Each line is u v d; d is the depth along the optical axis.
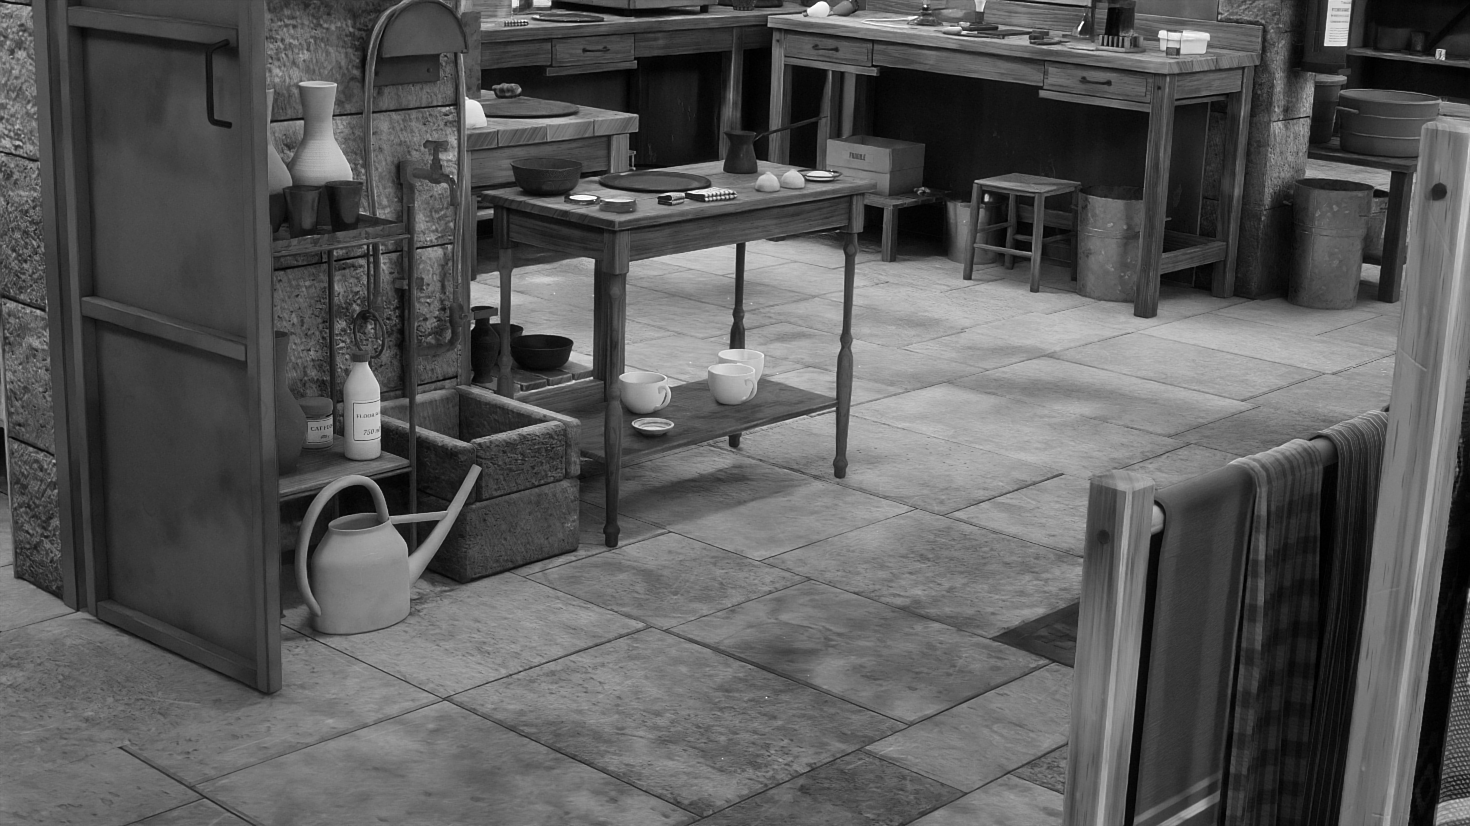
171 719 3.700
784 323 6.851
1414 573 1.350
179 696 3.798
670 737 3.713
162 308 3.840
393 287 4.621
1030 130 7.988
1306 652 1.728
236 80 3.576
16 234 4.105
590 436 4.798
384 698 3.833
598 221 4.469
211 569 3.893
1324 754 1.815
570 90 8.253
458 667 3.986
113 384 3.990
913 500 5.078
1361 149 7.511
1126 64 6.954
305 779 3.499
